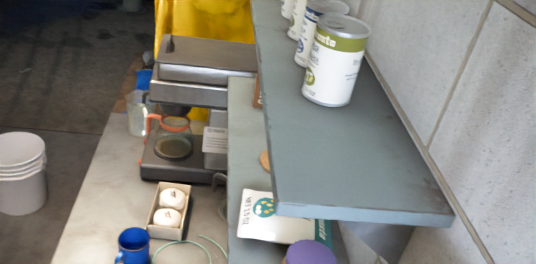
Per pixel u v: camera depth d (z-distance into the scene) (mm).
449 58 543
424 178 543
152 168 1533
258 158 1030
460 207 493
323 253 670
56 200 2628
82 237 1329
